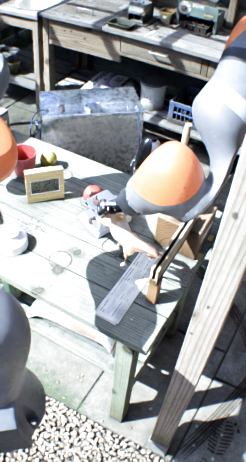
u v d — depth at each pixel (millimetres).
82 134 2011
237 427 1810
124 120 2001
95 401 1875
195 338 1100
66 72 3518
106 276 1409
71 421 1806
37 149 1862
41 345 2056
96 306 1326
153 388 1934
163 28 2688
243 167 739
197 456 1714
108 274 1416
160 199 890
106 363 1755
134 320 1299
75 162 1812
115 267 1438
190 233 1410
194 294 2319
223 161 917
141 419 1826
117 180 1746
